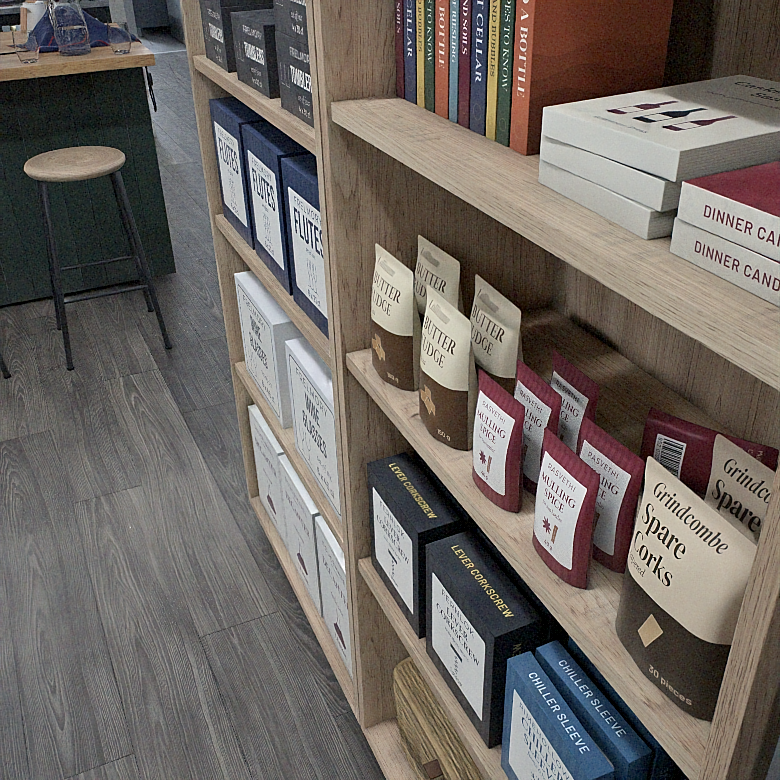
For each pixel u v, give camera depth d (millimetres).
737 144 590
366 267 1134
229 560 2142
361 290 1148
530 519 870
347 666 1700
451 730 1358
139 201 3468
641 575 670
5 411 2779
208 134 1723
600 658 723
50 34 3138
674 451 874
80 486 2422
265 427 1957
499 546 859
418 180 1106
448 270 1053
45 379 2952
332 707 1755
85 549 2192
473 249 1191
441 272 1064
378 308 1078
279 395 1704
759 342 476
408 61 973
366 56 1002
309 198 1227
